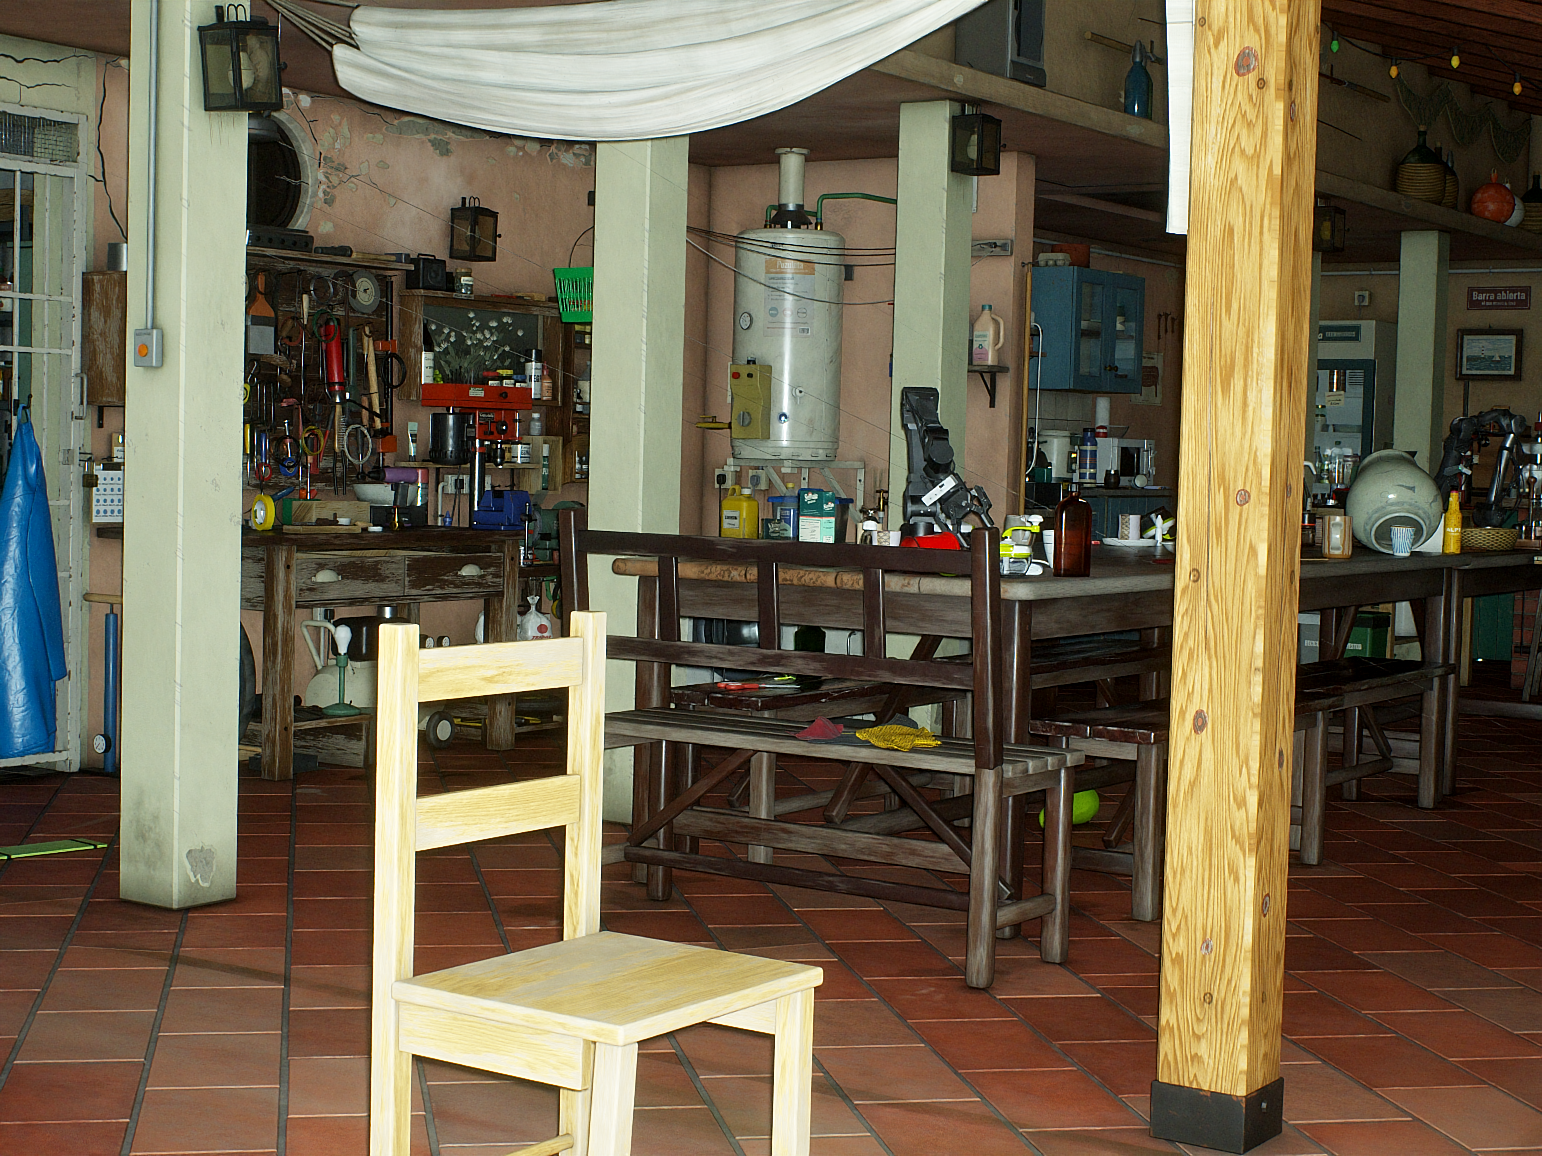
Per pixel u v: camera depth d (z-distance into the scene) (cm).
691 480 1017.0
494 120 473.6
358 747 782.8
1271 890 378.0
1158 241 1310.0
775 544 505.2
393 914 271.3
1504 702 909.4
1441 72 1209.3
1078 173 1004.1
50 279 752.1
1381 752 756.5
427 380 866.2
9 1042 421.3
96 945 502.5
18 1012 443.0
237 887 571.1
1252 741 370.6
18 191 722.5
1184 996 378.3
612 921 542.9
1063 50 892.4
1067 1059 431.0
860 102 815.3
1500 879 628.5
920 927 545.4
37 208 754.6
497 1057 264.3
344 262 822.7
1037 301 1238.4
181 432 534.9
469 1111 386.4
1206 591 374.1
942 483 569.5
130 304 542.5
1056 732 562.9
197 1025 437.1
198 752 543.5
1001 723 482.8
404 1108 274.1
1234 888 373.0
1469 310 1377.2
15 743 716.0
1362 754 766.6
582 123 455.7
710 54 436.9
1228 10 369.2
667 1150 367.8
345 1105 387.8
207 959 492.0
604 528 681.0
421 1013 270.4
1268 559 370.0
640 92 441.9
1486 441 1339.7
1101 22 916.3
